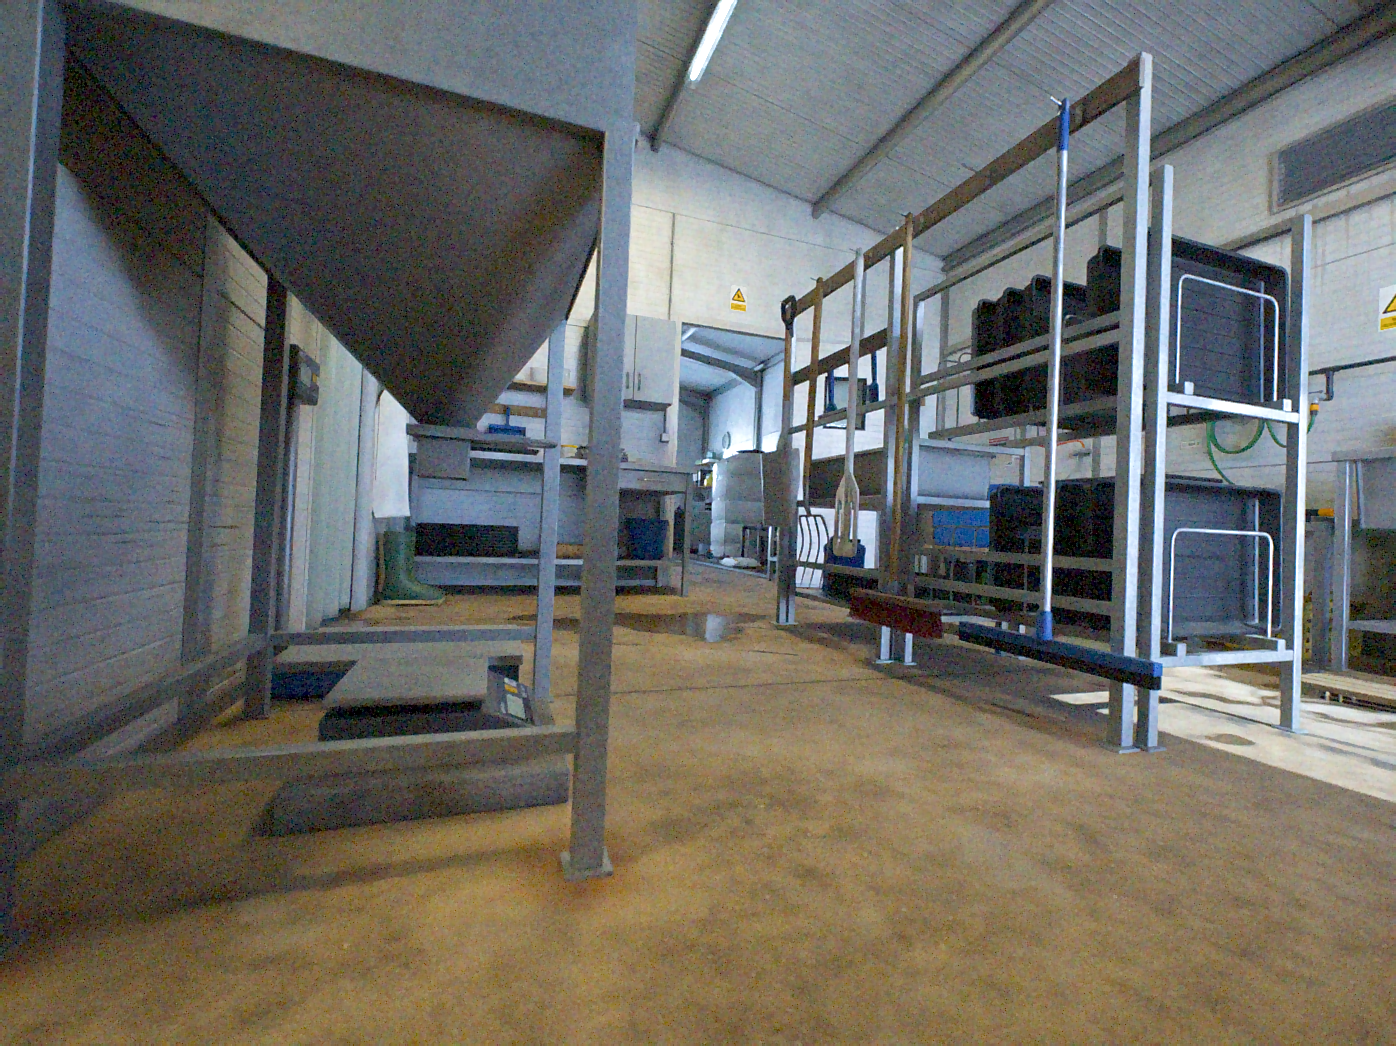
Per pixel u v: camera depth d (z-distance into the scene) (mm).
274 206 818
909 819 1003
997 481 4984
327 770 713
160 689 927
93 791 640
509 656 1653
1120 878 852
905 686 1886
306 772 706
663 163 4736
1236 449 3390
